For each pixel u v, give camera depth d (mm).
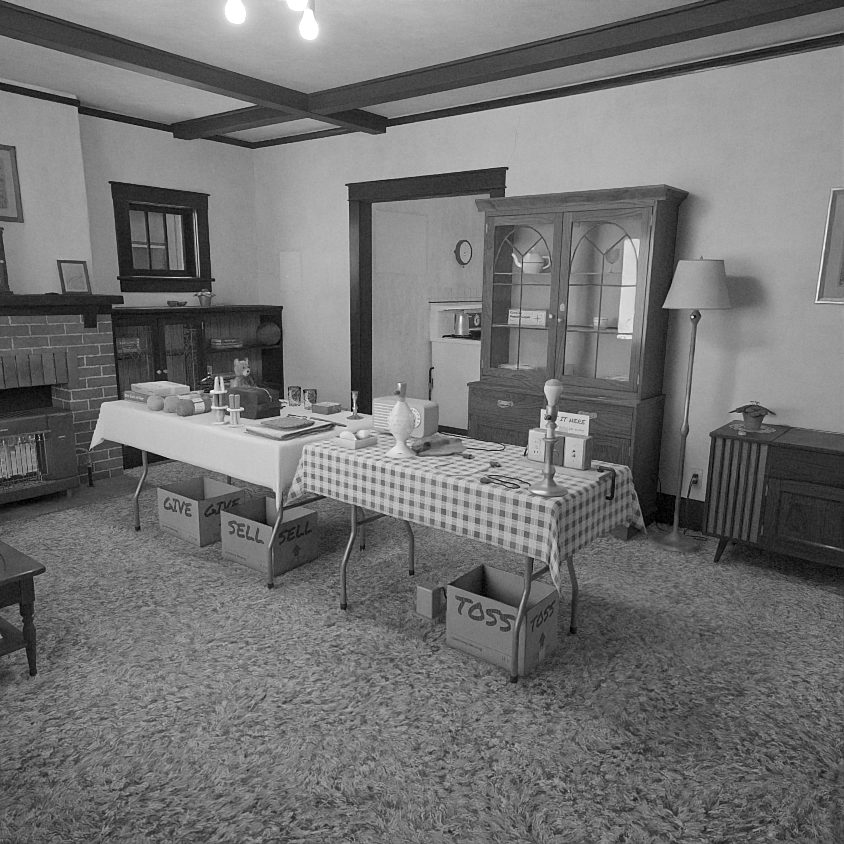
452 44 3502
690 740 2223
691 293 3475
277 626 2897
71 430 4428
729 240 3739
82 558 3572
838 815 1938
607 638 2842
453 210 6581
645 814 1913
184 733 2218
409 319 6295
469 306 6752
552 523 2219
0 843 1805
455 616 2706
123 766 2079
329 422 3210
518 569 3502
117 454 5002
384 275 5952
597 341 3924
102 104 4884
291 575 3401
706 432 3965
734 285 3756
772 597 3246
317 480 2912
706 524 3583
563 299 4010
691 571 3520
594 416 3895
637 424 3773
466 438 3094
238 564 3523
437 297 6560
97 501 4453
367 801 1939
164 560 3561
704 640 2842
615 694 2464
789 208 3544
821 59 3375
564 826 1867
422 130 4882
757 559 3698
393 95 4081
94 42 3432
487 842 1814
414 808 1920
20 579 2387
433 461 2691
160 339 5253
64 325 4595
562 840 1821
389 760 2106
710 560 3672
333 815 1892
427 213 6287
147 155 5307
